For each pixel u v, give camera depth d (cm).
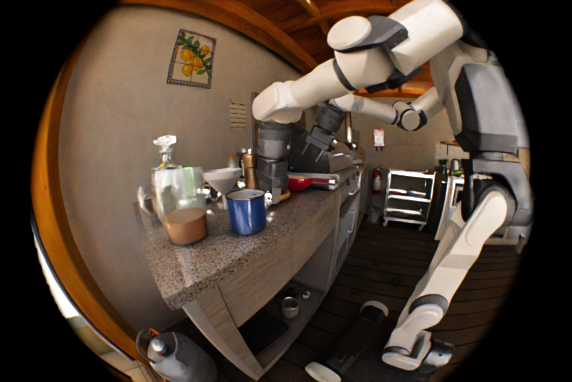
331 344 59.2
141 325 42.8
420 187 190.3
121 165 46.0
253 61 101.6
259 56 105.4
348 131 178.4
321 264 93.1
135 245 52.9
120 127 41.8
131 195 51.9
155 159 61.3
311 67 140.4
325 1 65.1
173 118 65.2
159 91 53.9
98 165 35.1
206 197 49.5
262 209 32.0
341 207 95.6
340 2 62.7
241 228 30.5
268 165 40.4
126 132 45.2
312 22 90.7
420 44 7.9
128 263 47.8
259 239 29.5
